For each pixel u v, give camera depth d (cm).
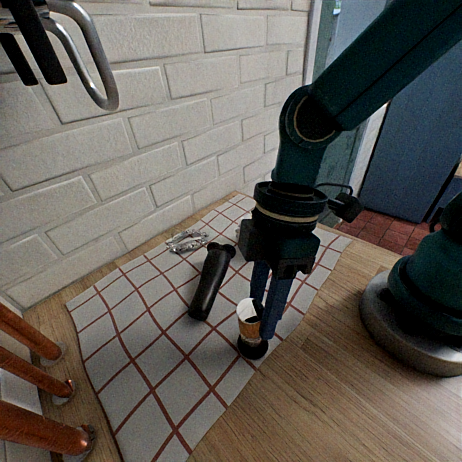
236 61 55.4
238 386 29.8
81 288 46.4
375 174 185.3
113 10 35.4
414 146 158.2
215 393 29.4
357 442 24.7
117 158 44.7
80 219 44.2
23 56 22.3
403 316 30.3
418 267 26.8
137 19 37.9
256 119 68.5
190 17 43.7
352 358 31.2
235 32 51.7
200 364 32.5
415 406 26.6
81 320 40.2
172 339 35.8
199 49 47.5
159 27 40.6
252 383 30.0
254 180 81.2
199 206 66.3
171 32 42.3
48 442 21.5
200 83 50.6
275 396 28.7
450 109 137.0
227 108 59.0
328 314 36.7
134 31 38.2
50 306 43.5
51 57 15.1
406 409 26.4
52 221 40.9
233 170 70.9
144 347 35.3
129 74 40.1
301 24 66.1
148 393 30.2
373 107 11.7
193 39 45.8
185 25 43.6
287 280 22.0
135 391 30.5
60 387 29.4
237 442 25.6
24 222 37.9
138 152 47.2
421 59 10.6
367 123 143.2
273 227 19.7
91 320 40.0
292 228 19.2
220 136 61.1
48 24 20.8
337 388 28.7
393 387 28.2
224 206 66.3
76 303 43.3
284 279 21.7
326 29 75.3
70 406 30.0
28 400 28.4
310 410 27.2
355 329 34.4
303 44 70.4
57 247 43.3
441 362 26.5
